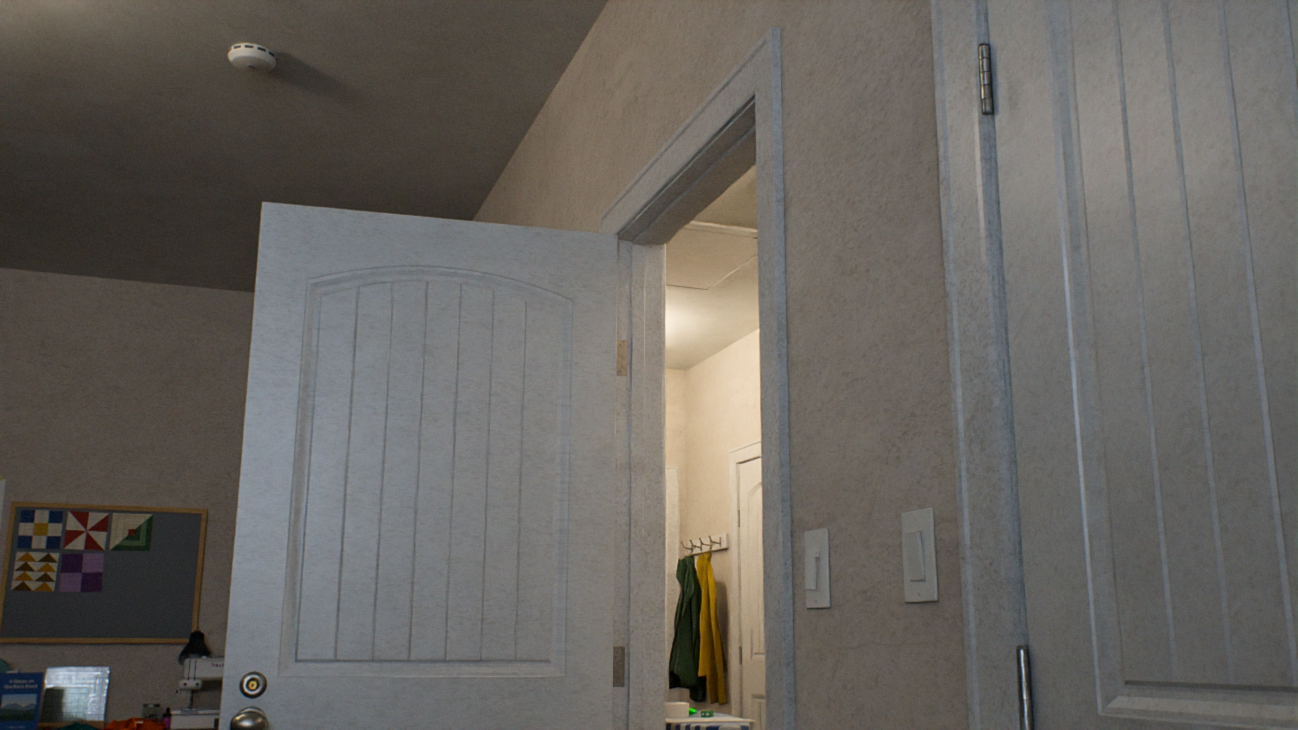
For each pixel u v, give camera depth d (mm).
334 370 2620
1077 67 1330
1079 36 1332
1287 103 1057
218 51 3416
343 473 2578
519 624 2604
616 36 3039
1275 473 1041
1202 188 1142
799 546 1855
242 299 5727
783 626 1849
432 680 2527
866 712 1629
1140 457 1191
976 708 1371
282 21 3250
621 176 2901
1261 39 1090
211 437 5548
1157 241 1192
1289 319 1036
